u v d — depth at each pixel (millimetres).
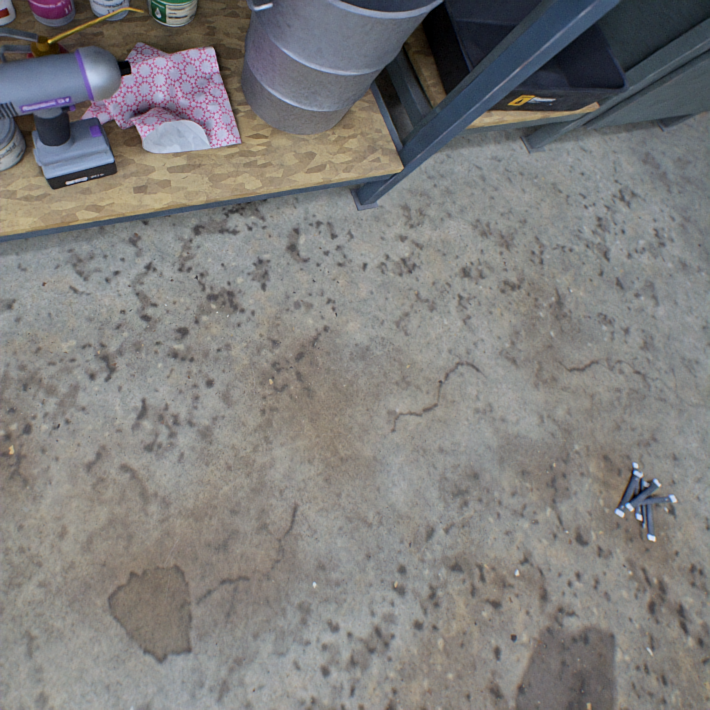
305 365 826
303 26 546
